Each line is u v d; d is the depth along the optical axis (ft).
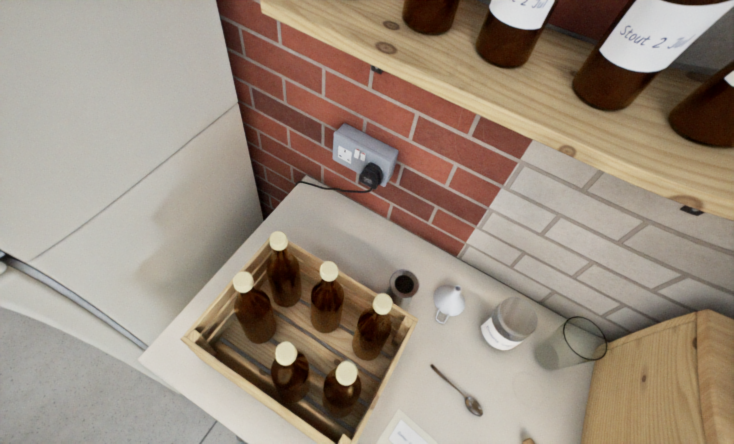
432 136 2.522
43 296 2.504
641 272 2.430
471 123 2.298
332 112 2.860
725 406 1.992
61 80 1.984
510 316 2.667
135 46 2.206
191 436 4.928
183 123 2.787
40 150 2.056
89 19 1.970
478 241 3.028
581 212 2.340
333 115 2.878
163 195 2.959
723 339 2.174
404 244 3.349
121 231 2.762
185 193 3.174
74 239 2.465
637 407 2.338
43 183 2.145
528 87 1.488
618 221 2.253
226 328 2.768
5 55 1.811
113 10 2.037
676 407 2.126
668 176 1.297
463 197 2.769
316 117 2.996
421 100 2.369
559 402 2.776
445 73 1.482
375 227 3.413
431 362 2.828
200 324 2.376
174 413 5.042
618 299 2.692
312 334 2.835
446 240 3.235
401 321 2.658
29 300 2.447
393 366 2.331
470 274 3.258
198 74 2.694
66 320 2.750
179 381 2.588
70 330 2.835
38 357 5.287
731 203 1.260
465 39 1.621
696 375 2.121
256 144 3.745
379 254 3.268
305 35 2.489
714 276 2.225
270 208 4.612
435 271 3.238
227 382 2.613
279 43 2.656
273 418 2.527
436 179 2.783
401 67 1.493
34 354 5.304
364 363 2.748
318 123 3.033
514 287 3.205
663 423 2.149
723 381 2.054
